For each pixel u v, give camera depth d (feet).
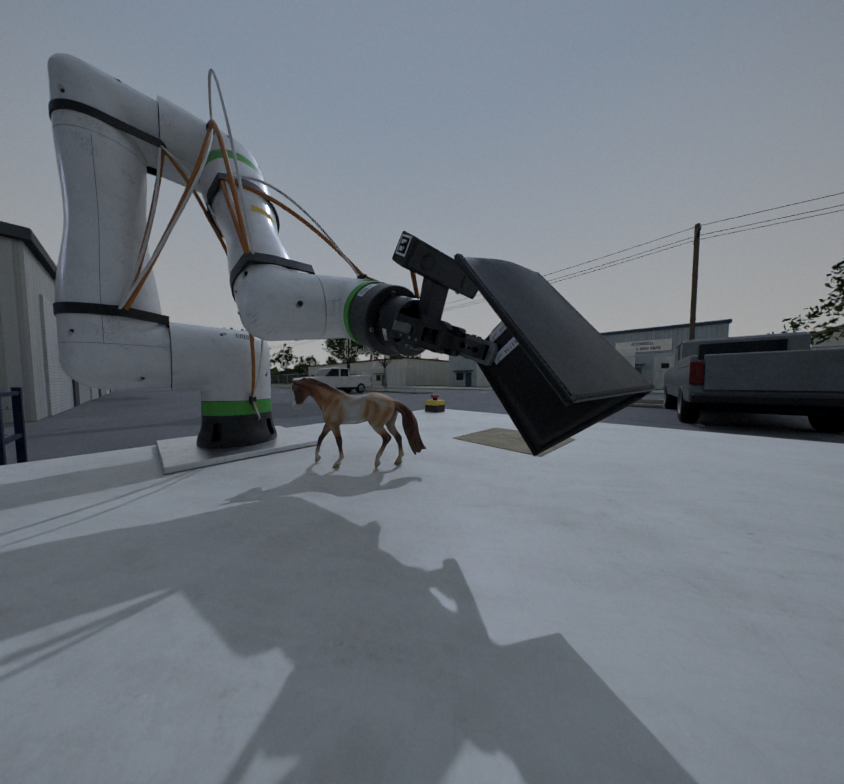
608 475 1.294
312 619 0.521
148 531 0.832
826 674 0.419
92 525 0.869
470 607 0.547
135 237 1.456
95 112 1.299
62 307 1.284
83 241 1.308
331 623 0.512
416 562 0.683
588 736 0.348
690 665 0.433
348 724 0.361
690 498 1.039
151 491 1.137
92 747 0.340
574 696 0.392
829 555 0.700
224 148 1.216
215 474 1.341
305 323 1.270
